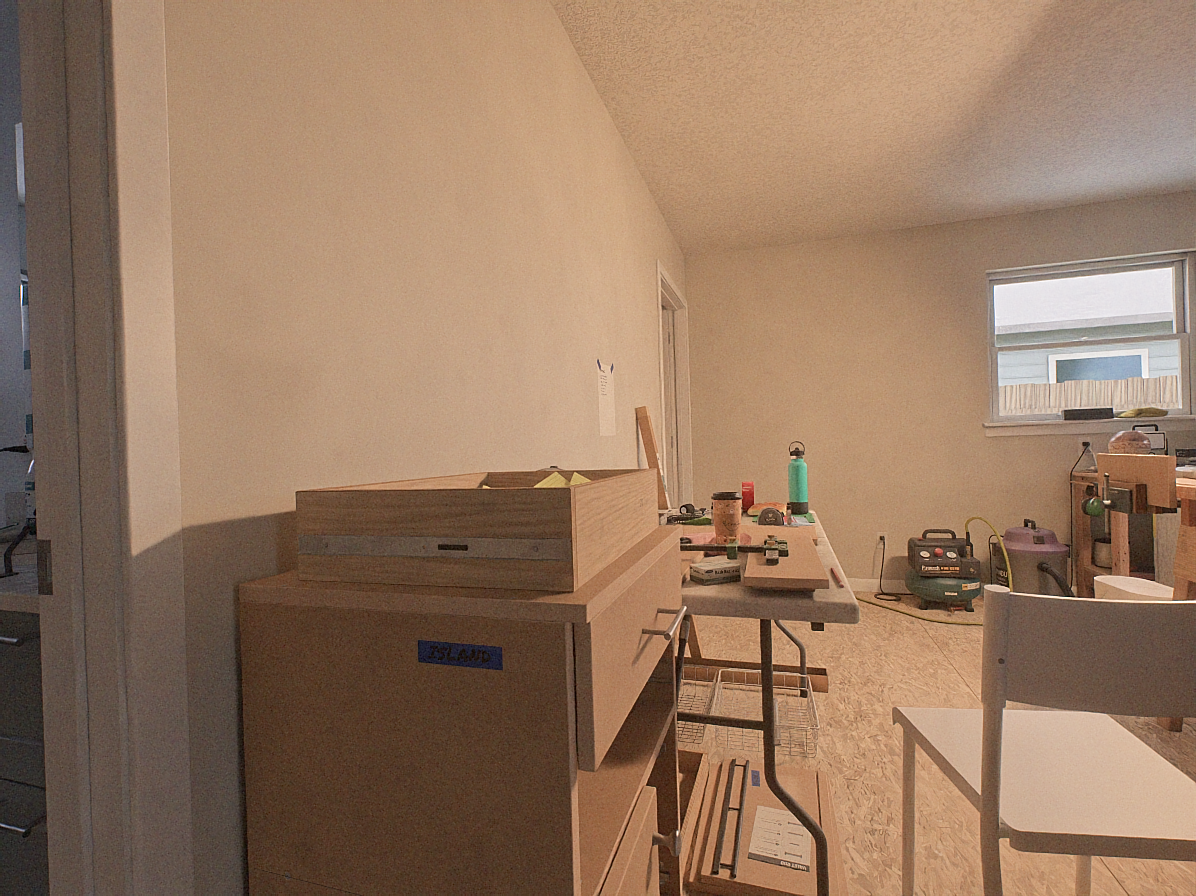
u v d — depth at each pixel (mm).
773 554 1232
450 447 1195
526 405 1557
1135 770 999
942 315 3782
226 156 725
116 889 596
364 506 673
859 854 1433
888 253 3875
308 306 844
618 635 664
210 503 692
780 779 1698
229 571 713
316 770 658
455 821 602
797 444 4071
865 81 2260
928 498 3822
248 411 744
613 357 2385
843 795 1674
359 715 638
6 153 1599
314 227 860
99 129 589
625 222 2639
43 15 595
